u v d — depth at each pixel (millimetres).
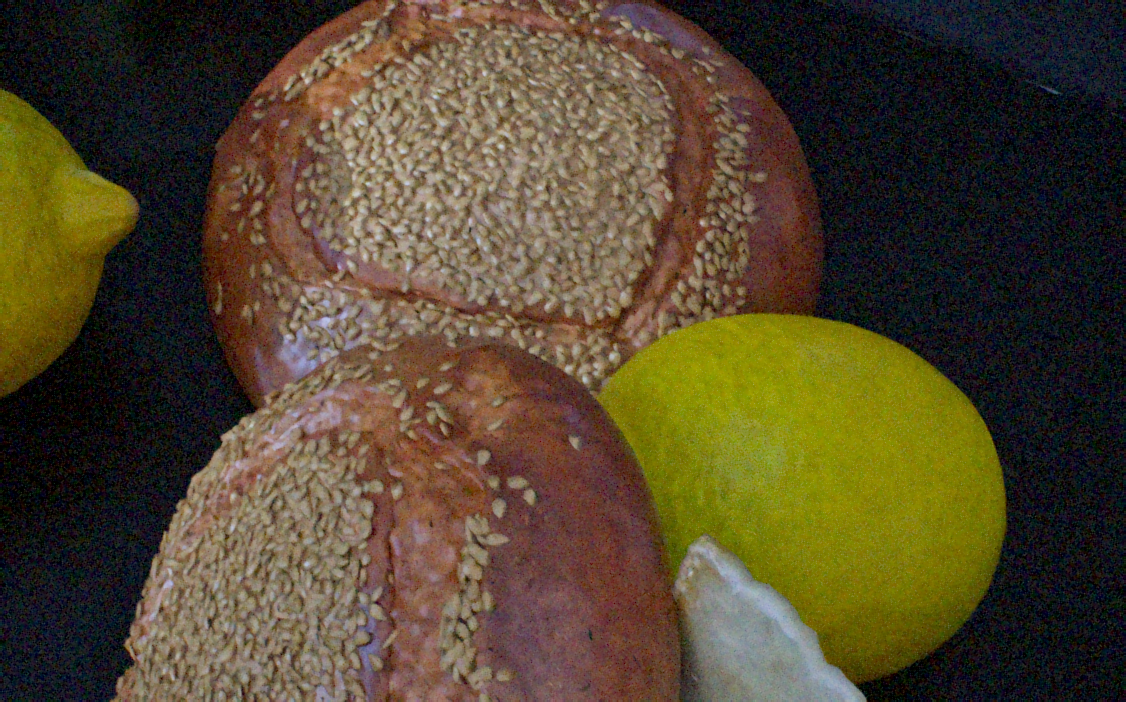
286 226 445
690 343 402
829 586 388
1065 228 483
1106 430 462
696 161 449
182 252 475
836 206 484
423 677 342
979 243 481
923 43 503
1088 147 492
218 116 490
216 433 457
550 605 340
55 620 439
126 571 443
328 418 375
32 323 421
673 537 388
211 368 463
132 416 458
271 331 441
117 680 434
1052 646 442
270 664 354
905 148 491
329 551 355
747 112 463
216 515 386
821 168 488
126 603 441
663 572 348
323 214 441
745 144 456
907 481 391
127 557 445
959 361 468
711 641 347
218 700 360
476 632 340
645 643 340
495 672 339
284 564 358
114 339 465
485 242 434
